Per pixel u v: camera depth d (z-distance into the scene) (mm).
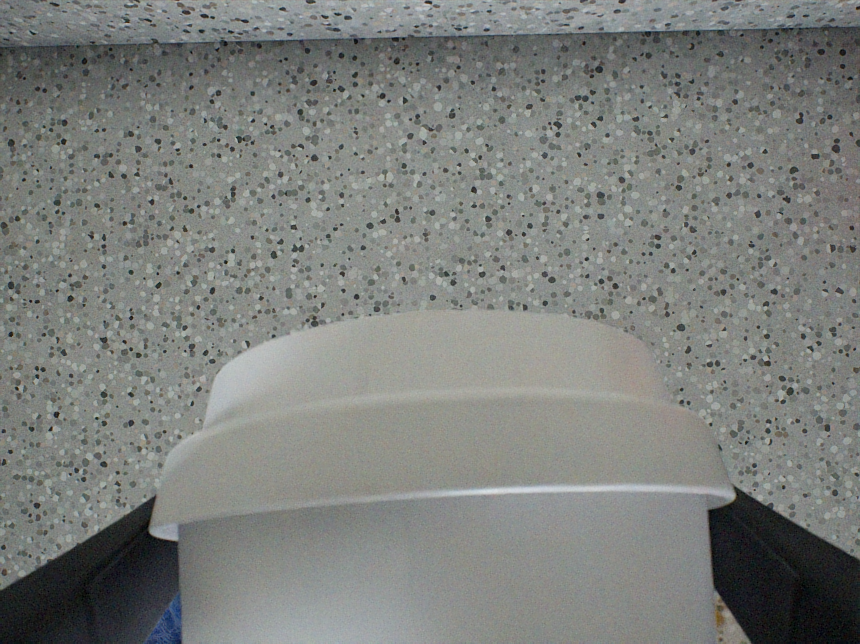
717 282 326
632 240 328
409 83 334
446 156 332
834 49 326
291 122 335
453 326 78
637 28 325
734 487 109
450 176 332
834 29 326
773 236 326
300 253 334
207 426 92
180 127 338
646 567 72
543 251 330
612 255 329
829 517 323
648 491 75
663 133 328
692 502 83
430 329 78
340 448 68
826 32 326
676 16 313
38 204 340
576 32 328
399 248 333
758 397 325
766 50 327
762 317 325
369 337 79
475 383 75
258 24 318
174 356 336
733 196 327
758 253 326
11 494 338
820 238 325
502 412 69
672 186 328
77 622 82
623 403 74
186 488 77
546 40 331
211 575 77
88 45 340
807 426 324
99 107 339
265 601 71
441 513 67
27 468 338
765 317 325
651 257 328
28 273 339
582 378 79
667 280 327
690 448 78
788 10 308
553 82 331
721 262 327
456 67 333
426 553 66
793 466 324
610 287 328
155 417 336
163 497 83
